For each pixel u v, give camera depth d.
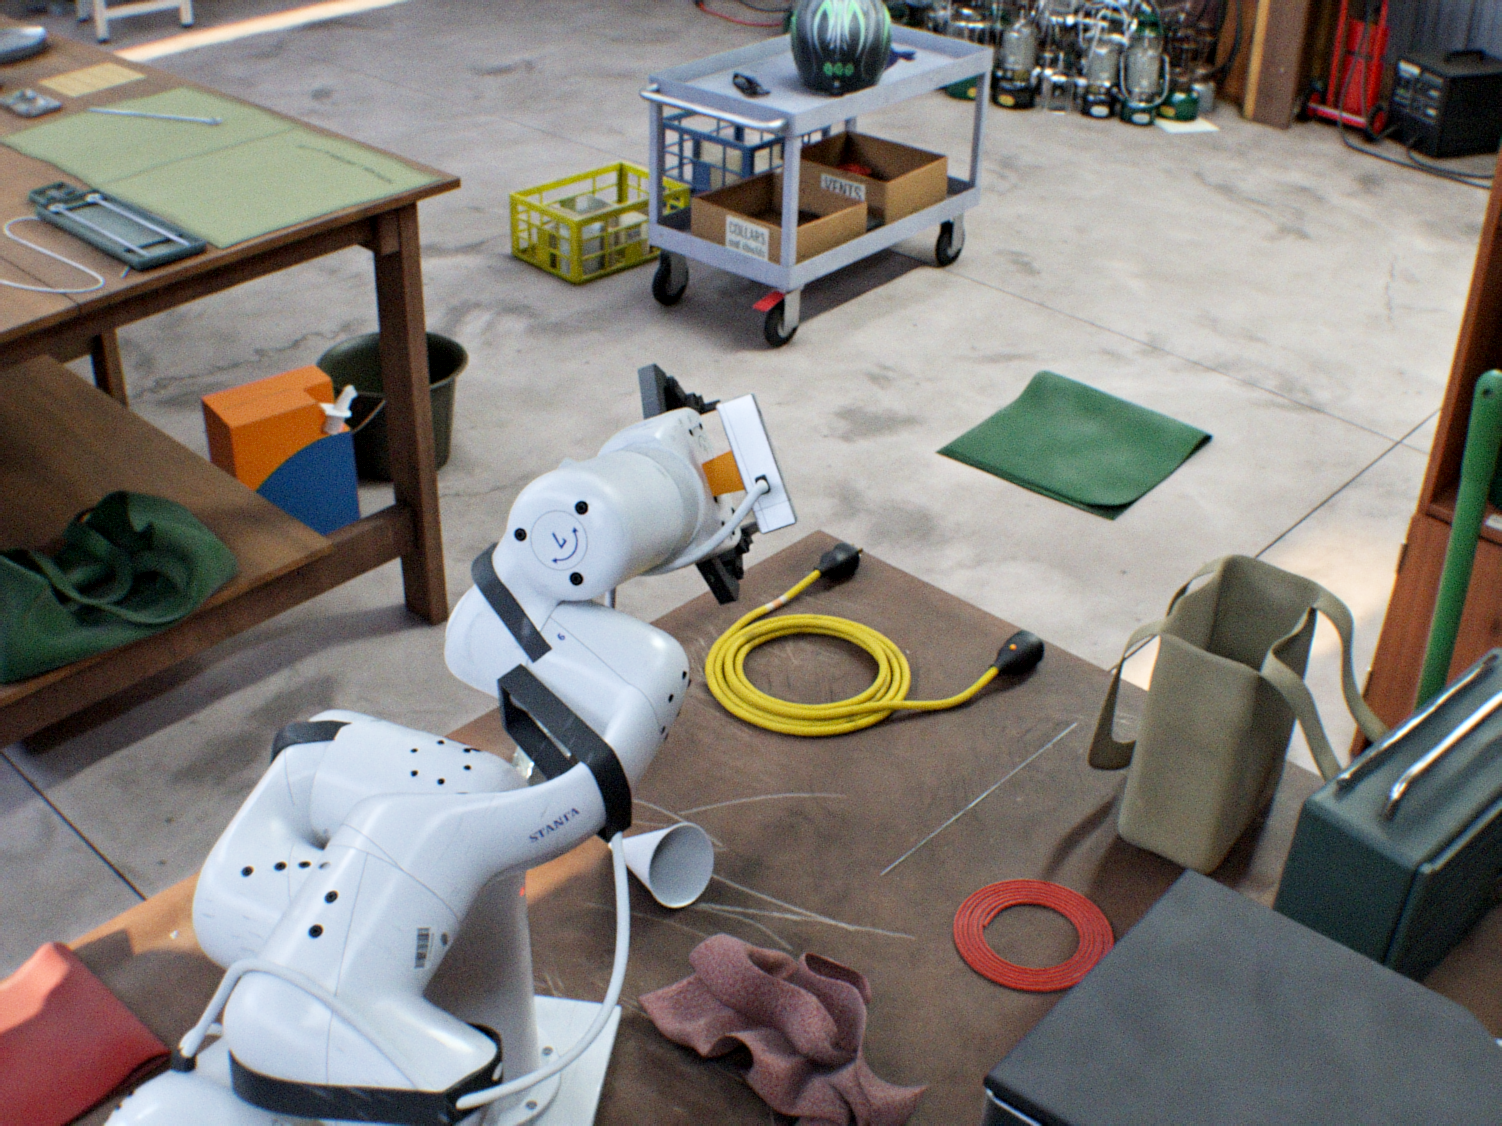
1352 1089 0.754
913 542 3.453
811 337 4.261
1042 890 1.454
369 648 3.093
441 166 5.287
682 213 4.375
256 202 2.637
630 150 5.439
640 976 1.361
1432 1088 0.753
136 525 2.739
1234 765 1.400
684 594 3.272
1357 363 4.258
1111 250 4.834
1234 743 1.388
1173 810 1.462
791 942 1.398
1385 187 5.458
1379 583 3.371
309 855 1.037
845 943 1.399
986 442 3.803
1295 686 1.358
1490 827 1.164
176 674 3.004
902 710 1.669
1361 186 5.449
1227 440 3.870
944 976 1.369
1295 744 2.921
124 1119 0.850
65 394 3.348
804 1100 1.221
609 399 3.947
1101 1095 0.753
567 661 0.950
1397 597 2.695
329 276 4.532
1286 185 5.406
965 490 3.637
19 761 2.776
